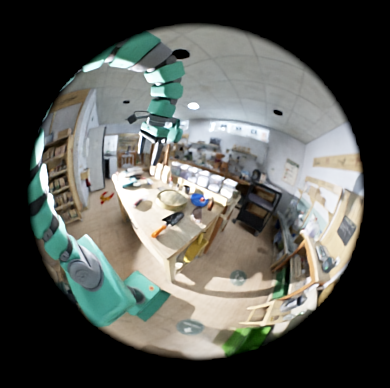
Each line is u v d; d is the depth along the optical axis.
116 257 0.725
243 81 0.581
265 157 2.201
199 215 0.635
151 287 0.462
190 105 2.082
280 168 2.043
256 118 1.766
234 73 0.455
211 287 0.712
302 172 1.477
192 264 1.017
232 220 1.978
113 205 1.617
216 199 0.837
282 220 1.453
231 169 3.075
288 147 1.667
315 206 0.675
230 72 0.459
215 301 0.513
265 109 1.122
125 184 0.765
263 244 1.406
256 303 0.336
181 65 0.064
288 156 1.757
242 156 2.734
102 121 1.984
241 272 0.903
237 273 0.895
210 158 3.443
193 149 3.786
